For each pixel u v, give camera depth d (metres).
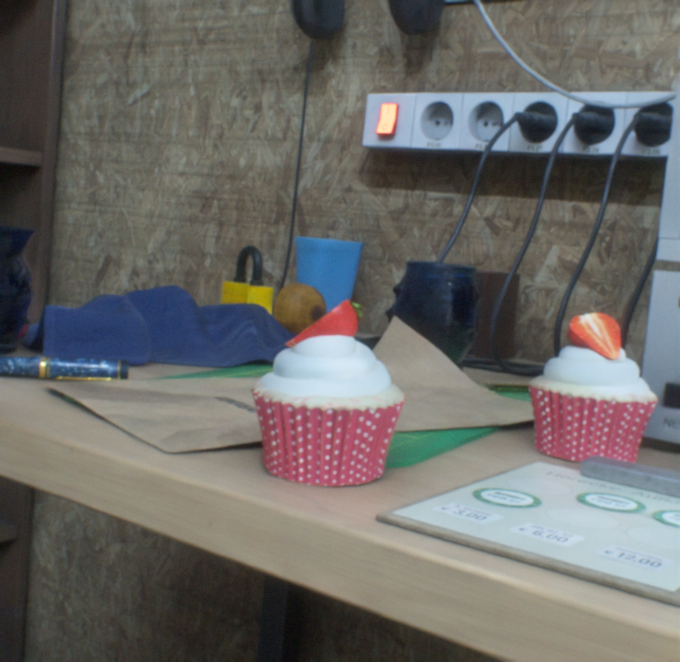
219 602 1.242
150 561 1.315
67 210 1.405
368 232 1.100
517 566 0.347
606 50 0.936
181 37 1.267
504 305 0.926
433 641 1.058
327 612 1.142
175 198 1.277
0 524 1.430
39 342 0.727
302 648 1.164
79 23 1.384
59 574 1.428
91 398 0.551
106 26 1.351
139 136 1.315
